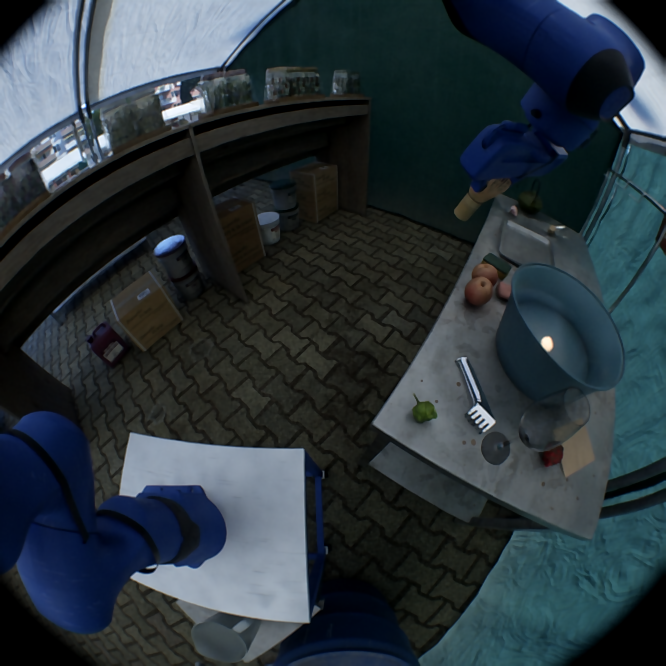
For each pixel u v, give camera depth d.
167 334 1.599
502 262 0.691
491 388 0.461
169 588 0.231
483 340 0.542
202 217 1.313
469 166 0.234
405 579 0.667
